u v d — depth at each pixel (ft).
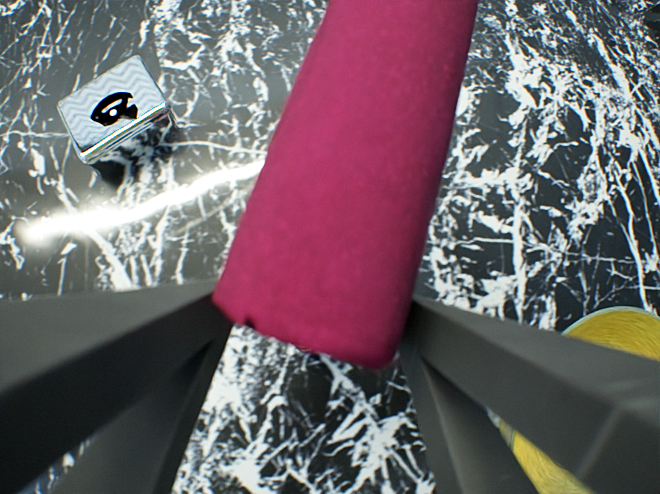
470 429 0.236
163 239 0.836
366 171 0.225
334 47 0.252
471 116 0.936
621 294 0.858
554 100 0.964
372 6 0.253
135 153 0.855
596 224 0.893
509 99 0.955
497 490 0.204
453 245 0.863
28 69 0.918
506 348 0.181
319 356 0.800
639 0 1.095
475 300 0.839
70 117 0.784
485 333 0.207
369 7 0.254
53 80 0.912
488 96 0.952
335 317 0.206
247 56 0.944
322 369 0.794
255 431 0.761
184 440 0.232
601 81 0.993
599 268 0.869
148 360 0.174
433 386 0.260
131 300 0.199
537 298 0.846
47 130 0.880
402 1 0.252
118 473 0.190
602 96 0.980
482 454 0.222
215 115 0.904
